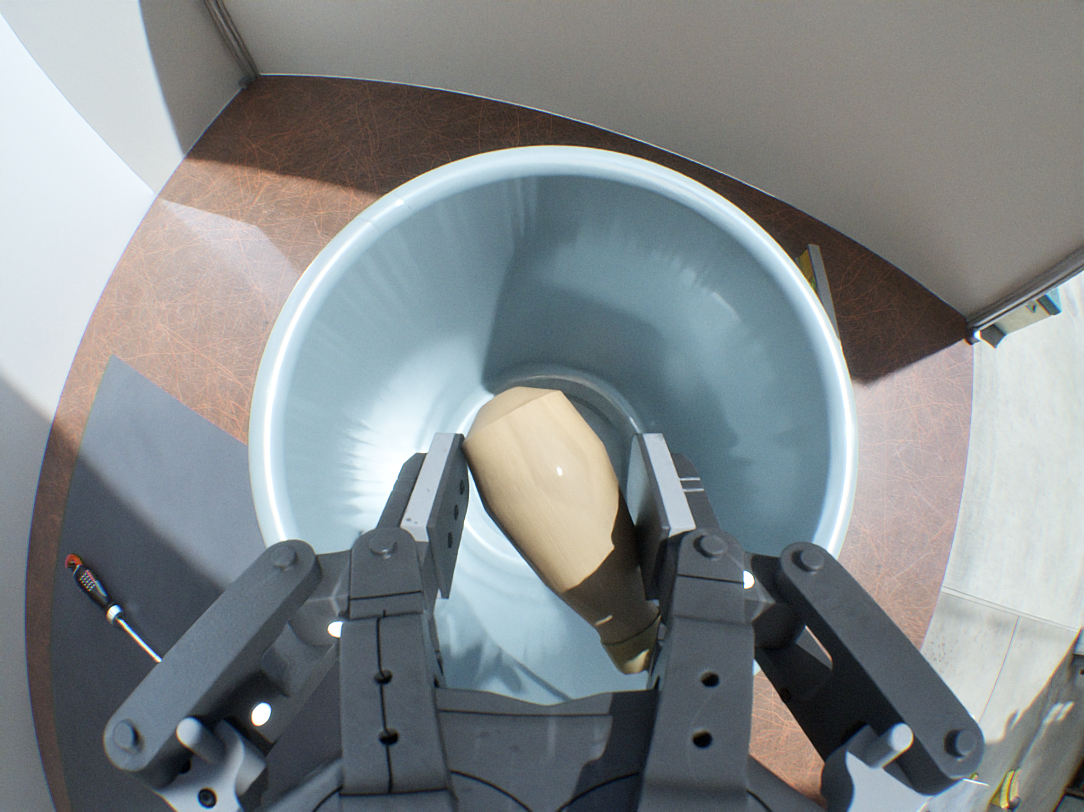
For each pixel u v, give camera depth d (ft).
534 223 0.857
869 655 0.170
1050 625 3.172
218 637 0.185
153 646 1.270
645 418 1.453
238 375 1.546
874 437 1.505
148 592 1.332
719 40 1.154
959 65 0.685
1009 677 3.073
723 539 0.255
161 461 1.461
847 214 1.595
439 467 0.338
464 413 1.505
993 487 3.756
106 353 1.571
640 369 1.291
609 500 0.339
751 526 0.785
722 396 0.978
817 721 0.191
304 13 1.474
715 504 0.976
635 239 0.855
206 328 1.592
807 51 1.021
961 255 1.358
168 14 1.137
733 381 0.919
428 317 0.993
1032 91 0.523
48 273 1.235
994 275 1.298
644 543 0.329
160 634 1.288
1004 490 3.740
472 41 1.530
